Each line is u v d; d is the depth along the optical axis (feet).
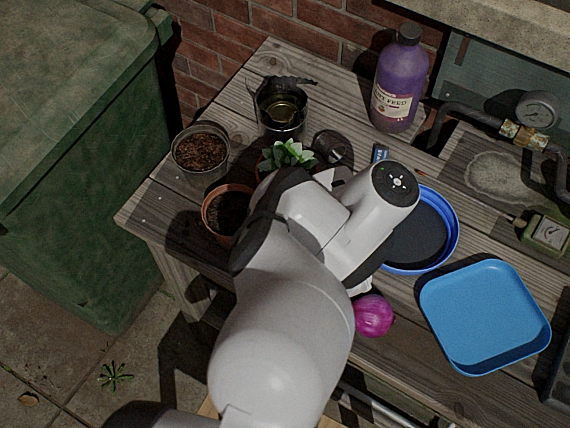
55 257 4.202
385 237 2.511
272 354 1.435
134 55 3.792
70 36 3.751
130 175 4.596
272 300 1.604
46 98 3.533
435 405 3.082
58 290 4.719
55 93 3.564
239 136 3.913
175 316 6.248
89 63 3.692
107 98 3.727
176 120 6.432
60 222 4.040
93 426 5.749
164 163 3.825
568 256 3.456
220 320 5.196
